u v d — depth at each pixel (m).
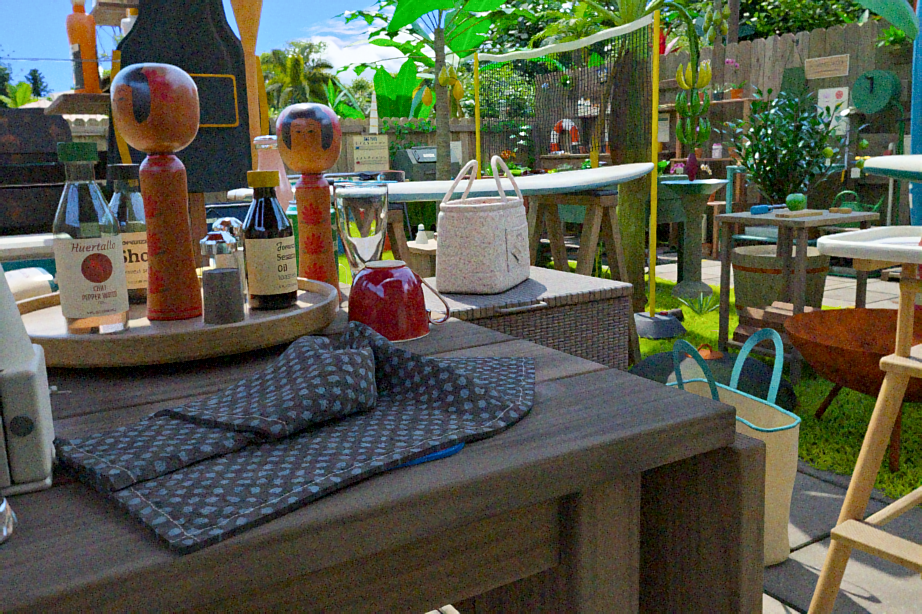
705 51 7.118
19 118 3.365
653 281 3.933
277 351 0.744
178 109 0.731
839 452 2.399
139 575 0.353
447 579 0.514
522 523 0.540
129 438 0.476
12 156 2.586
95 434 0.484
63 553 0.369
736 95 6.649
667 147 7.575
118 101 0.722
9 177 2.593
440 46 6.061
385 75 11.703
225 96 2.193
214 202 7.571
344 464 0.447
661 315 3.994
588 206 3.148
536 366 0.667
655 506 0.647
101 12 2.406
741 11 33.685
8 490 0.432
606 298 2.247
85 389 0.636
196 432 0.483
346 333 0.598
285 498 0.409
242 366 0.694
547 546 0.555
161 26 2.092
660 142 7.538
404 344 0.758
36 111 3.394
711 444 0.542
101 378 0.668
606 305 2.261
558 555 0.562
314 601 0.466
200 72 2.162
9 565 0.359
